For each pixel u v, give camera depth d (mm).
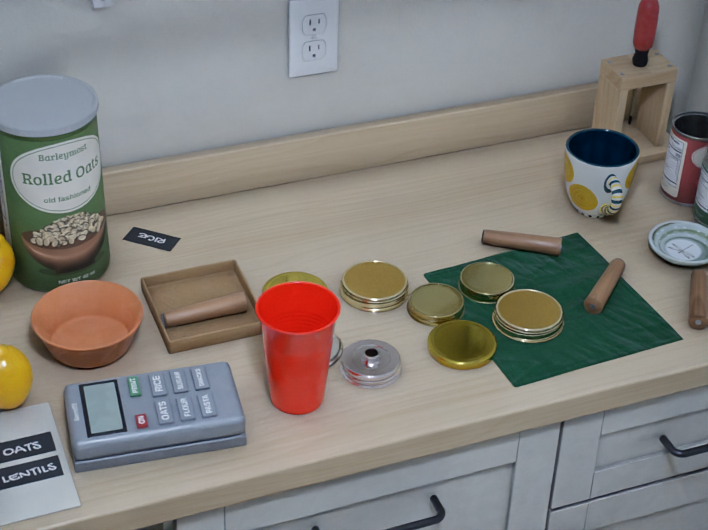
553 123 2192
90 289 1801
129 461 1614
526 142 2183
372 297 1842
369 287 1858
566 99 2174
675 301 1883
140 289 1870
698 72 2239
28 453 1625
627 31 2163
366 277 1875
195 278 1885
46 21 1819
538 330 1798
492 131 2157
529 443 1765
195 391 1655
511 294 1854
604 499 1882
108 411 1623
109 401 1636
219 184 2033
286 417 1686
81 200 1796
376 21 1994
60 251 1821
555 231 2001
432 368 1763
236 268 1886
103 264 1883
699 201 1991
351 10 1969
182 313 1797
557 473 1817
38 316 1755
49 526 1543
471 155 2150
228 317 1823
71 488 1585
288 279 1879
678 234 1985
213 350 1778
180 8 1875
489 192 2073
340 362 1767
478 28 2062
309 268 1916
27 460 1617
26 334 1792
